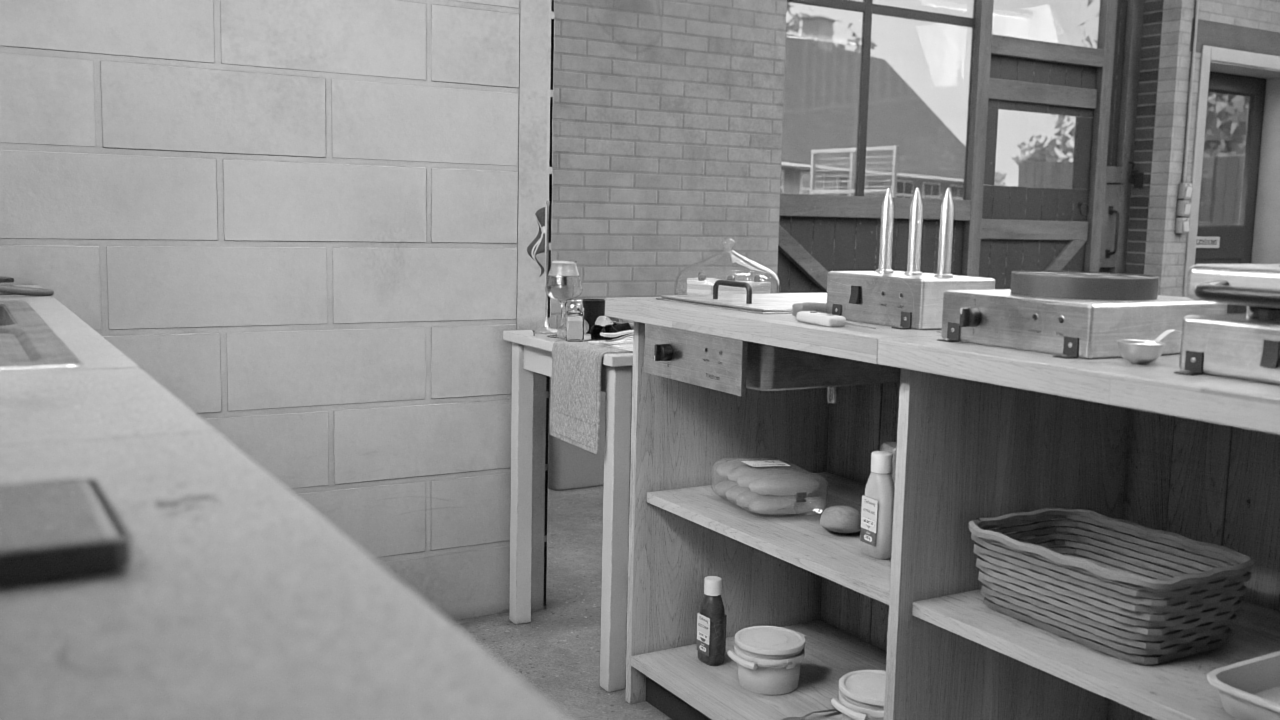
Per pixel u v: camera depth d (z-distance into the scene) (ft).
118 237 8.684
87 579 1.880
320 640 1.640
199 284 9.009
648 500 8.634
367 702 1.438
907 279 6.573
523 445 10.253
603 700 8.847
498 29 9.991
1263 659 5.174
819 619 9.654
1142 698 5.109
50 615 1.713
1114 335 5.347
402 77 9.623
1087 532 6.538
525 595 10.430
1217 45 23.051
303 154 9.289
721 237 17.681
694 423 8.798
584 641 10.056
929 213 21.063
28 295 7.353
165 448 2.898
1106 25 22.835
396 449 9.955
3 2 8.147
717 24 17.224
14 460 2.724
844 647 9.027
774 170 18.034
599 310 10.128
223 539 2.123
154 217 8.793
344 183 9.478
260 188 9.153
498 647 9.870
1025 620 5.988
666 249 17.217
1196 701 5.072
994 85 21.610
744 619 9.248
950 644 6.491
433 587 10.271
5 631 1.645
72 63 8.406
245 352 9.239
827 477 9.292
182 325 8.980
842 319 6.565
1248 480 6.428
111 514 2.056
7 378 3.969
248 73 9.012
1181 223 22.905
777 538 7.491
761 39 17.643
